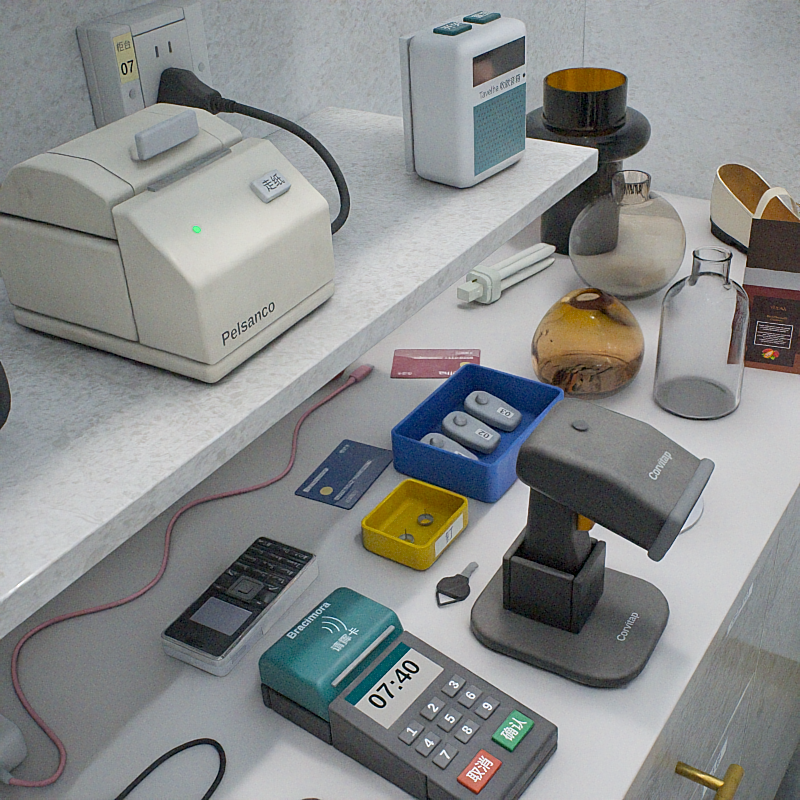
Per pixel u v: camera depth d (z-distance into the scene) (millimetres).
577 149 833
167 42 738
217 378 564
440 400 956
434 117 756
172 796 655
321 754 675
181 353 562
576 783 647
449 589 787
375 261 686
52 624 785
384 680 676
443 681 679
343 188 717
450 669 686
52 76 709
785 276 965
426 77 745
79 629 779
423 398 1011
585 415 679
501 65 752
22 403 566
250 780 662
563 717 689
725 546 817
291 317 607
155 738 692
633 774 651
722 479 885
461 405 989
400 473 915
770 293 979
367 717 654
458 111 742
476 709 662
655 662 724
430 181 794
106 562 839
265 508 885
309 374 583
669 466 655
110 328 584
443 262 680
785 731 1340
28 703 719
